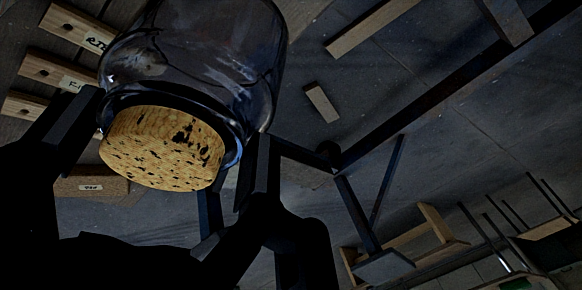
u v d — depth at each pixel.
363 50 1.444
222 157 0.137
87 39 0.351
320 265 0.114
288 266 0.130
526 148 2.455
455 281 4.307
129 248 0.096
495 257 4.086
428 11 1.358
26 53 0.360
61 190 0.524
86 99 0.124
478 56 1.372
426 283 4.552
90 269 0.087
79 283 0.084
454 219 3.304
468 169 2.526
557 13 1.210
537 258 3.963
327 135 1.851
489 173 2.655
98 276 0.087
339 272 3.888
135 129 0.112
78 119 0.117
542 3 1.447
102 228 2.113
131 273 0.091
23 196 0.092
